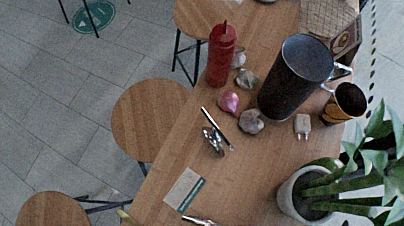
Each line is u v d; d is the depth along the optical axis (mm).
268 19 677
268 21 674
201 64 1691
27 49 1749
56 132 1469
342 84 469
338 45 572
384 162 166
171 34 1797
